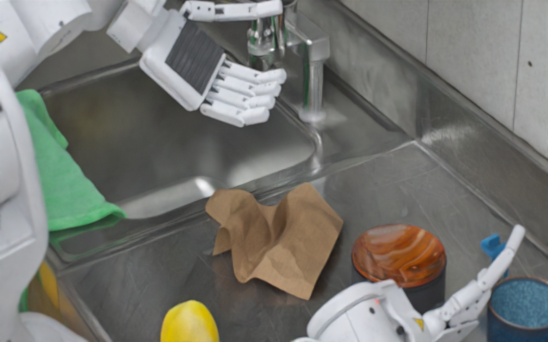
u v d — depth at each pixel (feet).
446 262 5.811
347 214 6.462
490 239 5.941
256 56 7.156
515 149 6.232
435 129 6.765
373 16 7.129
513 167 6.277
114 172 7.894
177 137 8.038
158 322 5.848
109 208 6.493
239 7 5.626
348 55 7.344
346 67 7.392
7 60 5.199
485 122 6.394
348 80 7.405
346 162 6.814
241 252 6.088
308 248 6.069
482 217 6.429
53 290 6.209
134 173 7.968
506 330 5.392
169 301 5.960
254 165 7.729
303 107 7.171
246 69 5.560
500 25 6.210
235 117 5.403
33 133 7.071
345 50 7.360
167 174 8.091
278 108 7.353
